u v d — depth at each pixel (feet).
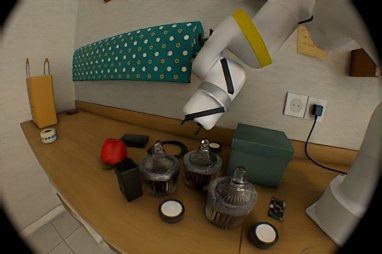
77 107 2.950
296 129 1.356
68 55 2.537
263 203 0.801
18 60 1.474
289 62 1.215
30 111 1.919
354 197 0.378
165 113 2.005
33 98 1.470
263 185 0.980
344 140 1.080
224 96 0.851
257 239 0.499
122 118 2.295
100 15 2.045
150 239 0.557
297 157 1.353
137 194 0.815
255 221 0.664
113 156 1.059
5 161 1.396
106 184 0.913
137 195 0.817
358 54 0.722
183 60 1.141
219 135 1.700
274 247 0.469
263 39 0.638
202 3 1.387
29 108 1.890
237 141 0.998
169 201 0.792
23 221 1.515
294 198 0.790
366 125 0.895
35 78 1.430
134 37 1.285
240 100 1.562
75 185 0.815
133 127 2.111
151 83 1.969
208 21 1.438
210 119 0.888
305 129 1.305
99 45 1.524
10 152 1.512
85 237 2.164
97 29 2.155
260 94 1.450
